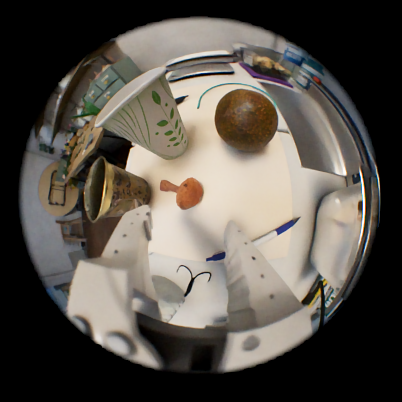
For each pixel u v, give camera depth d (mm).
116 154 1260
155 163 149
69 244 925
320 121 80
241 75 139
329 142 77
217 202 123
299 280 76
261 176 114
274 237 96
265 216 108
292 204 101
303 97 90
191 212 129
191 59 158
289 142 107
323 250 51
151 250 136
